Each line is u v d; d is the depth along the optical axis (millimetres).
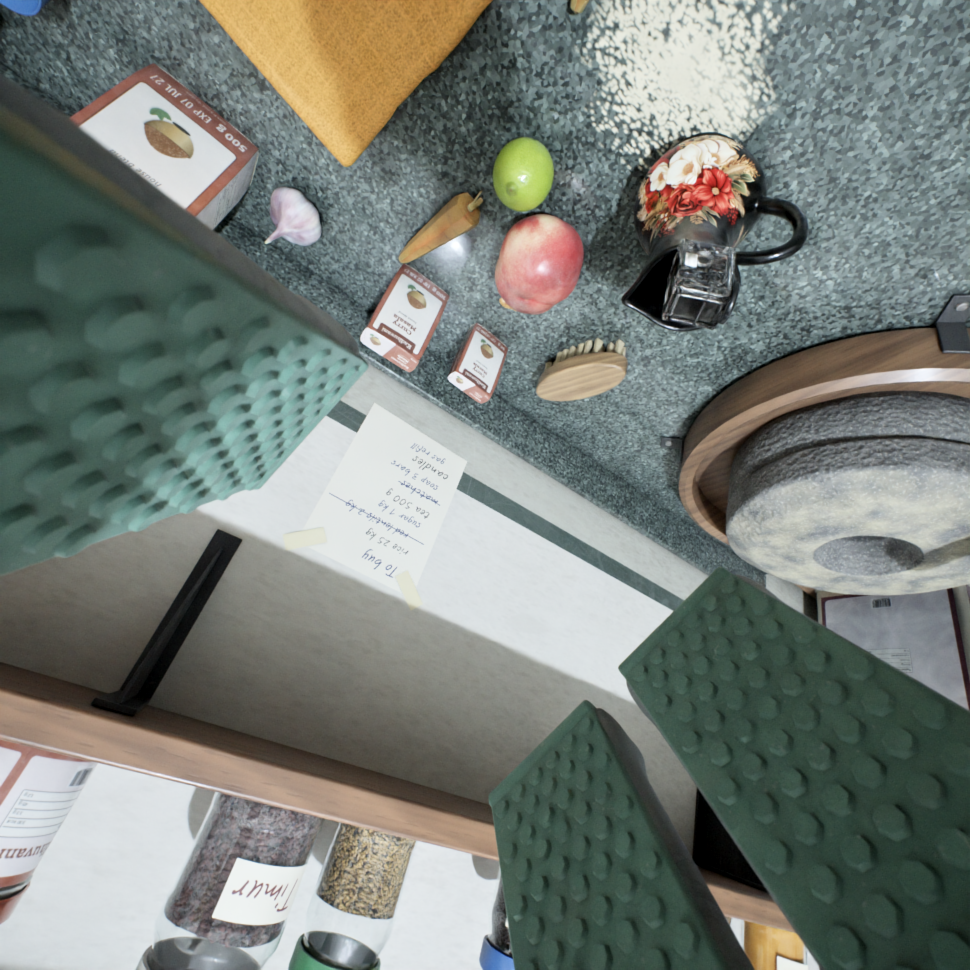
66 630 416
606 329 576
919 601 835
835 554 614
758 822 53
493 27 370
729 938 50
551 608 689
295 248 603
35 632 405
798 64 341
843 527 533
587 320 573
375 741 519
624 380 637
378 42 387
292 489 548
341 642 529
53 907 368
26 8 412
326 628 525
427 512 628
